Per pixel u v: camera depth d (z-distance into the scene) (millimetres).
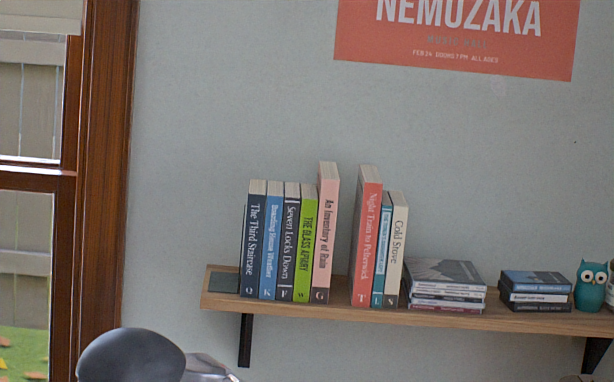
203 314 2129
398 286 1943
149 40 2018
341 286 2048
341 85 2041
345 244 2104
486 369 2163
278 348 2146
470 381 2167
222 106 2046
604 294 2012
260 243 1923
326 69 2034
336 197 1905
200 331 2136
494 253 2113
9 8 2004
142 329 1530
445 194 2087
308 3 2009
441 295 1948
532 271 2053
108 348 1479
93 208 2063
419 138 2064
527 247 2112
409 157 2071
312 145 2063
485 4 2012
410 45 2026
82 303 2102
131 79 2005
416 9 2012
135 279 2112
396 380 2164
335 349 2148
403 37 2023
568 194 2091
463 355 2155
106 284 2095
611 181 2087
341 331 2140
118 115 2028
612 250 2116
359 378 2162
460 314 1953
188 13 2009
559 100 2053
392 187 2083
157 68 2029
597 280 1994
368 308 1945
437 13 2014
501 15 2017
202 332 2136
